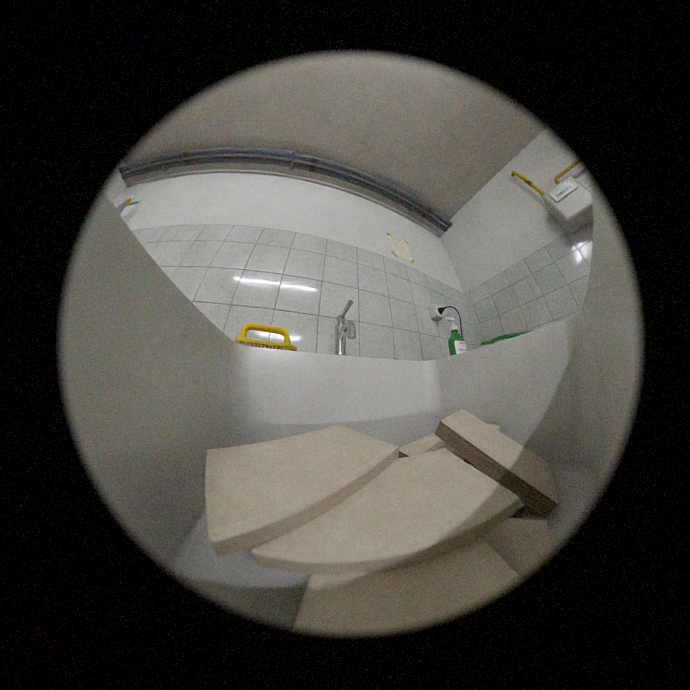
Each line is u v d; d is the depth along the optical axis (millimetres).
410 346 630
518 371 192
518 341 199
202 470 101
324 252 612
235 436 201
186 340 107
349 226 734
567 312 352
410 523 57
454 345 456
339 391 308
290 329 471
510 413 189
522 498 63
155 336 67
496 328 761
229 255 453
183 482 67
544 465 83
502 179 504
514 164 368
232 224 488
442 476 96
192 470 85
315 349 484
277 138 474
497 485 63
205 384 143
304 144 550
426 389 387
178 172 406
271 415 247
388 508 73
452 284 969
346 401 306
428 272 875
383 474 116
